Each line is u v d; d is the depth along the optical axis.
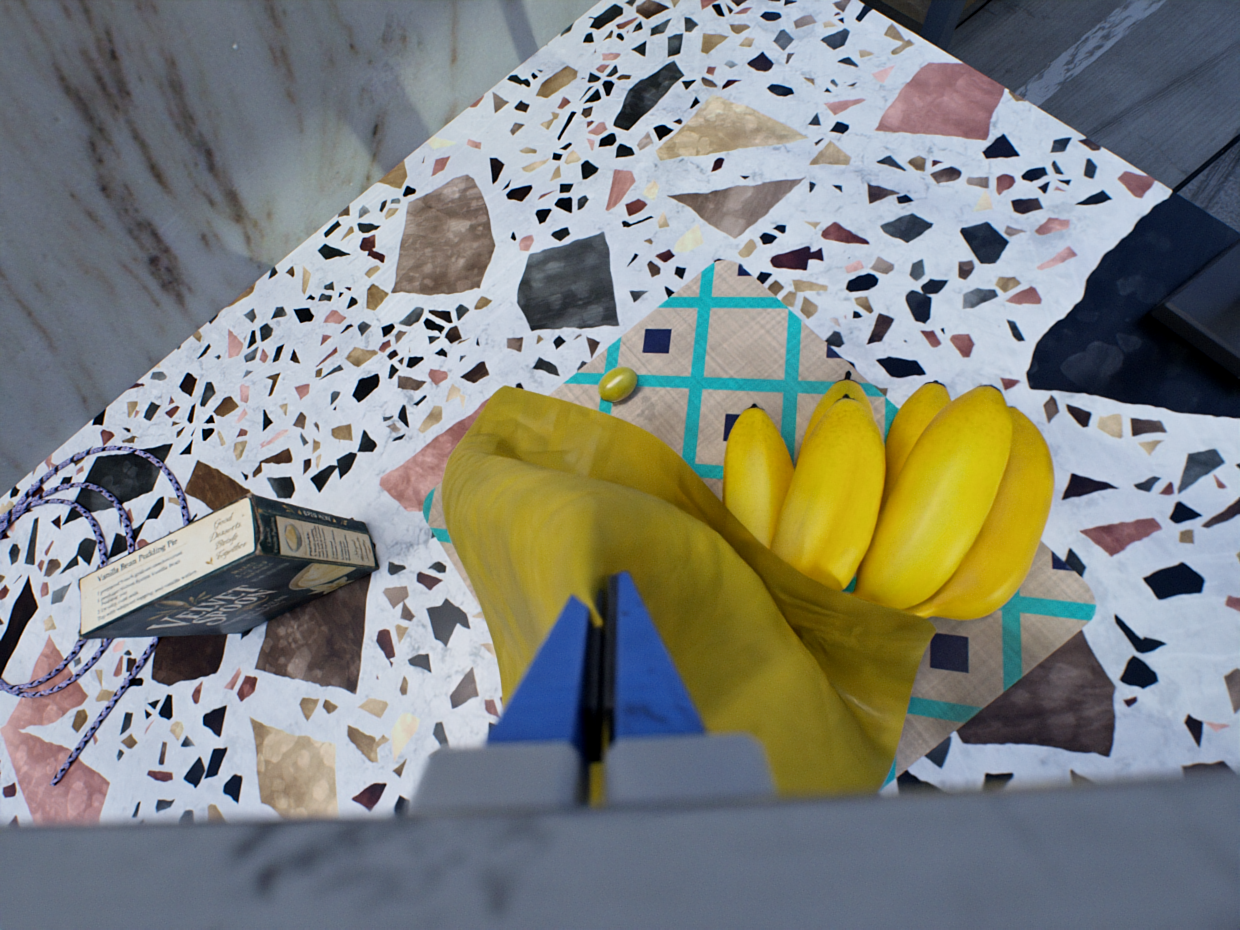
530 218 0.355
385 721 0.290
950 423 0.201
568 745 0.053
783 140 0.328
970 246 0.286
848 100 0.325
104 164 0.291
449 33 0.348
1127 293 0.262
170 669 0.328
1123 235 0.270
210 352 0.389
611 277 0.330
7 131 0.258
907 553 0.192
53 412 0.376
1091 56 1.143
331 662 0.306
